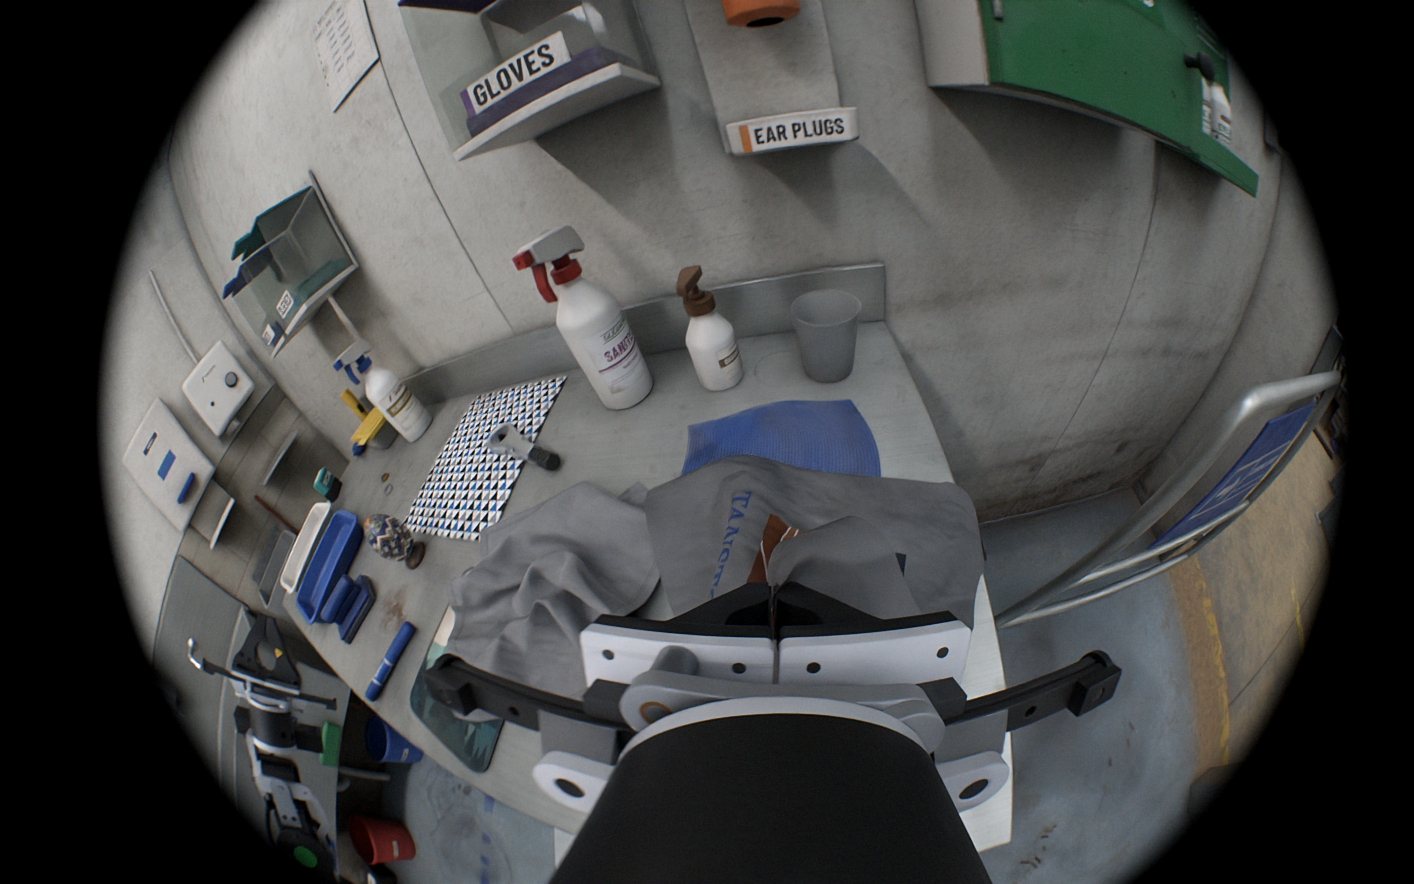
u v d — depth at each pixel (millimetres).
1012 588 837
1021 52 120
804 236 420
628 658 66
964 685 177
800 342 400
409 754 654
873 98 280
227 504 408
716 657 64
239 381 465
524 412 532
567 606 269
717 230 422
